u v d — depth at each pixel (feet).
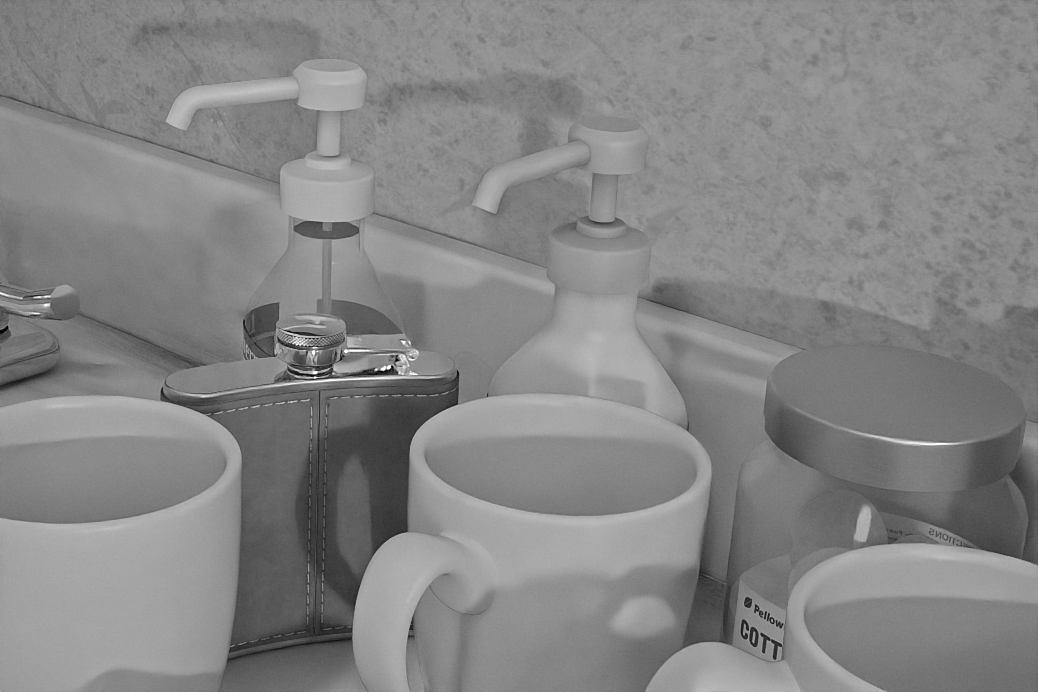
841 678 1.270
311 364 1.778
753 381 1.985
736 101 1.992
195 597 1.494
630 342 1.863
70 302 2.383
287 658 1.871
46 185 2.741
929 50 1.828
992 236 1.835
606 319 1.841
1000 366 1.866
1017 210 1.811
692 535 1.554
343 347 1.796
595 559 1.492
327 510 1.842
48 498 1.664
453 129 2.273
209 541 1.490
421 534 1.478
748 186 2.010
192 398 1.733
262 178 2.501
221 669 1.584
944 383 1.687
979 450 1.574
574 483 1.747
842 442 1.575
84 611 1.436
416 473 1.557
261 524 1.816
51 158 2.715
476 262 2.217
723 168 2.026
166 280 2.610
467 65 2.231
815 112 1.931
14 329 2.523
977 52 1.795
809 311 2.000
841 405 1.620
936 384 1.683
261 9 2.443
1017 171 1.800
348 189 1.987
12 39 2.823
